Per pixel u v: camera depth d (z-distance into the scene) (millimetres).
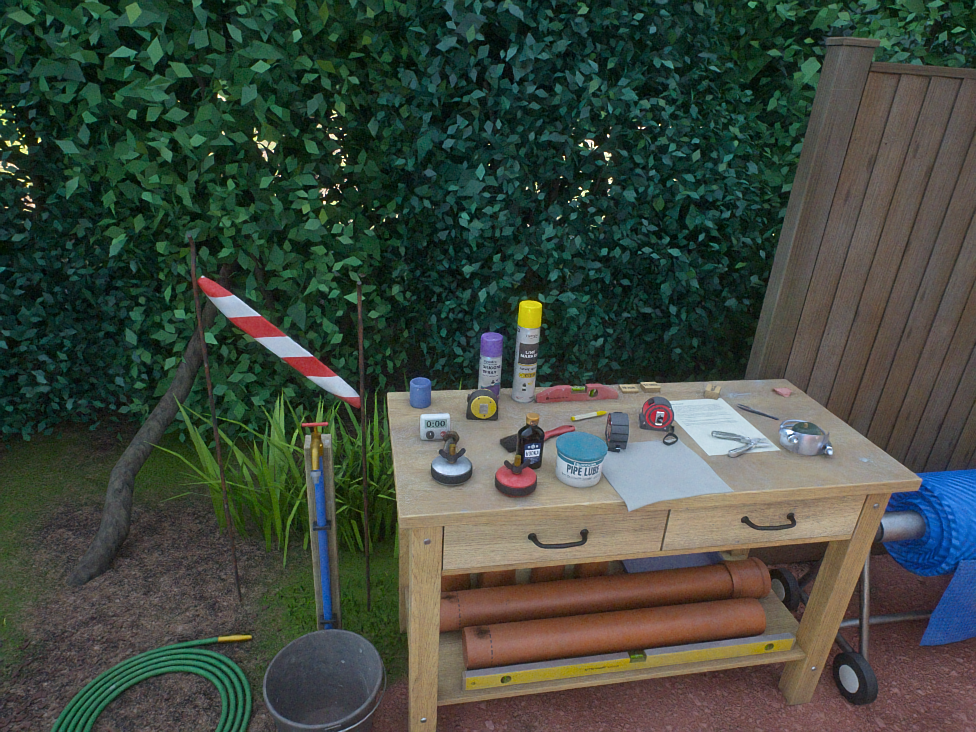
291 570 2394
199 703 1881
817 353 2160
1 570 2309
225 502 2056
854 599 2422
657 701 1973
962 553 1890
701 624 1871
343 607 2218
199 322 1795
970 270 2131
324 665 1845
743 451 1669
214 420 1929
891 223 1995
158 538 2509
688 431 1755
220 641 2061
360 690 1847
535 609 1903
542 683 1764
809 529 1666
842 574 1763
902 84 1808
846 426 1835
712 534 1609
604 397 1900
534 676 1755
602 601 1942
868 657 2004
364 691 1834
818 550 2578
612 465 1578
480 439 1657
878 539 1974
